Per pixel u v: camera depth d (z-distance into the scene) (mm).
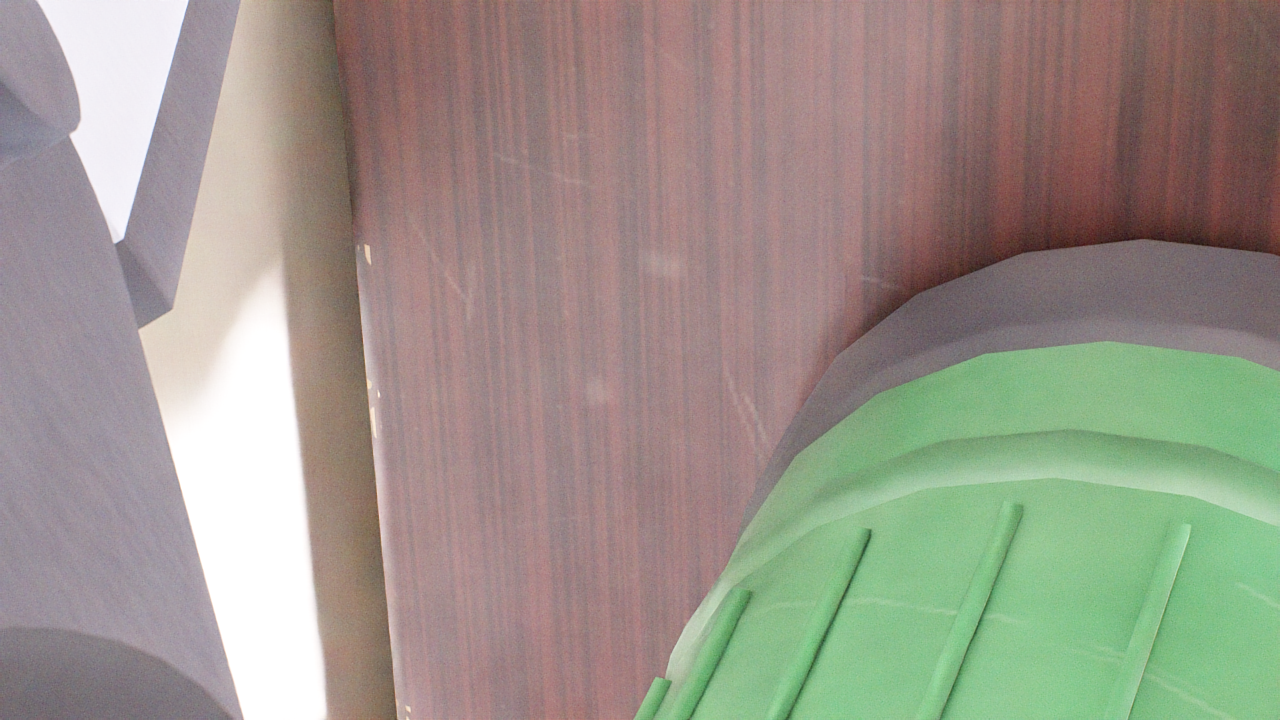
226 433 500
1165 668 377
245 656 521
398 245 488
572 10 458
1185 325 428
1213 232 446
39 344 52
